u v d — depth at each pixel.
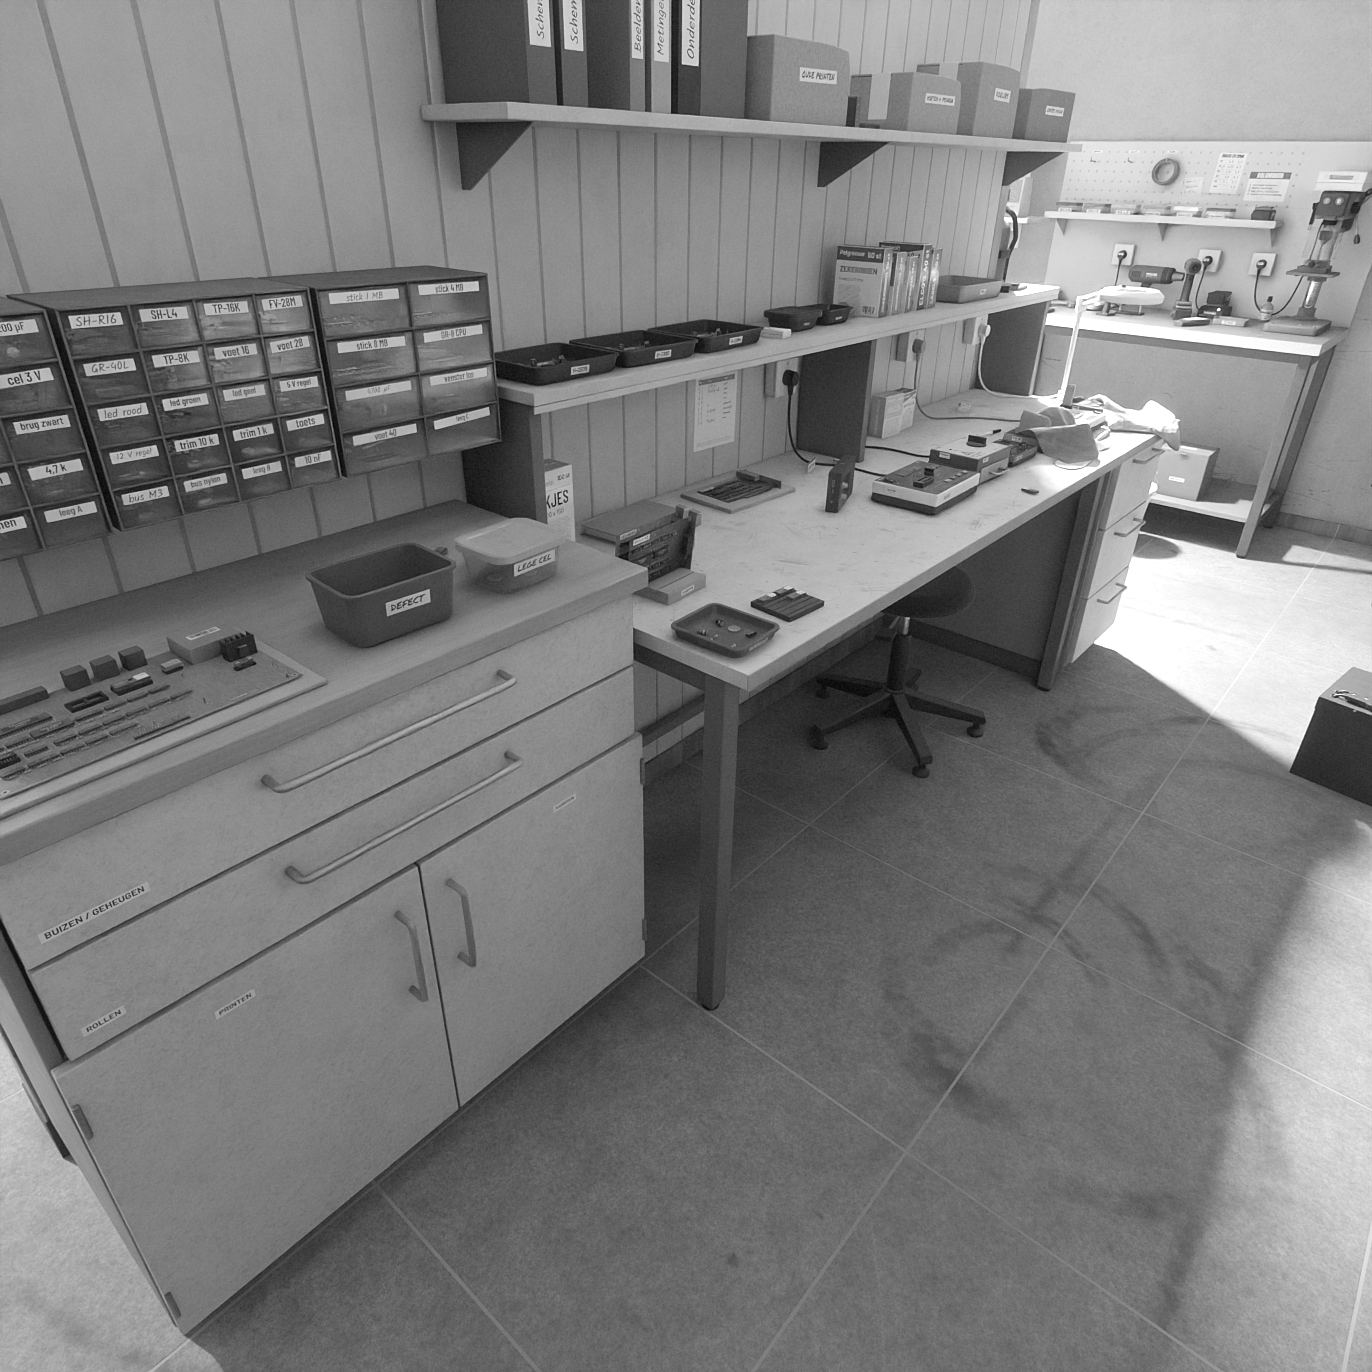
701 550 1.737
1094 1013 1.742
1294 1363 1.235
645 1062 1.630
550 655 1.267
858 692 2.643
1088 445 2.338
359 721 1.059
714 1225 1.382
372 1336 1.244
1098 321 3.818
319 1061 1.187
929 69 2.181
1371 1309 1.295
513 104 1.230
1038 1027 1.711
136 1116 1.006
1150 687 2.849
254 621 1.171
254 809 0.992
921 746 2.402
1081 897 2.020
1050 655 2.756
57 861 0.851
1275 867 2.118
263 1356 1.221
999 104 2.228
